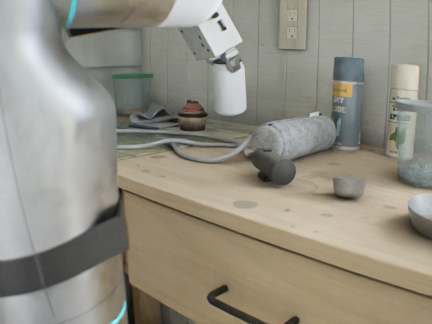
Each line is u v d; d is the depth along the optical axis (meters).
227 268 0.502
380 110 0.850
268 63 1.022
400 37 0.790
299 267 0.430
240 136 0.907
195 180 0.593
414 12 0.758
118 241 0.255
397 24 0.789
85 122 0.231
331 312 0.411
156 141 0.780
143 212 0.599
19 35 0.200
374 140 0.870
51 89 0.214
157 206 0.574
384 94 0.837
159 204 0.572
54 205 0.223
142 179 0.593
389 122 0.752
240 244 0.482
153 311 1.463
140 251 0.621
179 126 1.021
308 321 0.432
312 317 0.428
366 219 0.456
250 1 1.026
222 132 0.950
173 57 1.244
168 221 0.563
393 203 0.508
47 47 0.218
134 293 1.420
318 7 0.904
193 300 0.556
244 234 0.478
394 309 0.362
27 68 0.204
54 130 0.216
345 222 0.448
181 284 0.567
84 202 0.238
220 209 0.484
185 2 0.256
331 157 0.747
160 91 1.307
